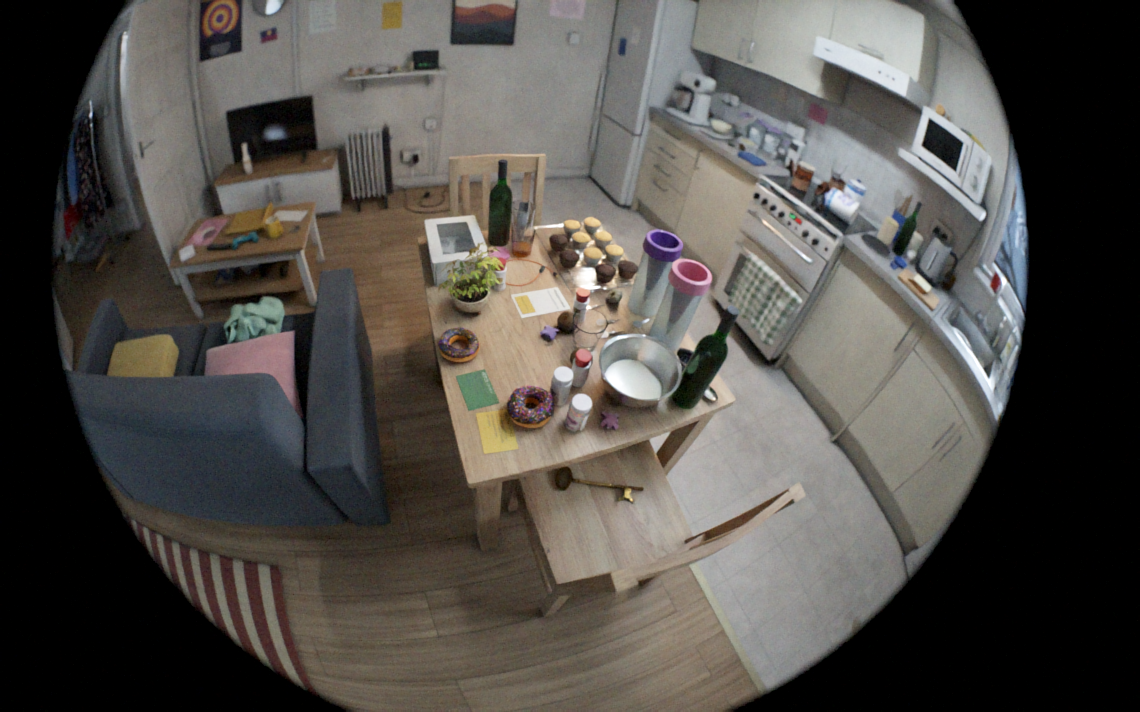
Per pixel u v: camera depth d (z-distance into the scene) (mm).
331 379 1031
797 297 1686
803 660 570
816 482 1385
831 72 1645
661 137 2806
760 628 833
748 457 1537
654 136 2886
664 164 2825
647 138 2976
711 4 2279
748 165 2013
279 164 2504
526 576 1097
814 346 1717
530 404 883
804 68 1735
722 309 2371
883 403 1274
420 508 1266
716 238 2406
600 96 3241
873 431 1307
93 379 520
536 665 799
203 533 862
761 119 2372
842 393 1526
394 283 2290
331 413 941
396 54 2611
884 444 1226
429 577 1045
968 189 900
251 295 2022
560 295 1204
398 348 1900
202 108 2182
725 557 1144
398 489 1314
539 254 1368
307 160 2577
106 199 1868
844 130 1830
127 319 1580
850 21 1331
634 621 951
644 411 890
